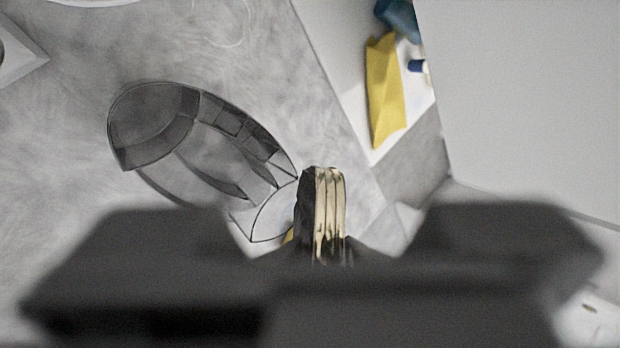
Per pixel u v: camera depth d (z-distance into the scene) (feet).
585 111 0.719
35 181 0.829
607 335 4.478
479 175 1.187
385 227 7.255
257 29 1.066
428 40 0.906
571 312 4.676
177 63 0.949
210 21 0.968
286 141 1.288
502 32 0.730
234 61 1.053
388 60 1.624
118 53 0.852
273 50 1.126
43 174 0.835
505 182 1.105
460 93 0.962
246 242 1.326
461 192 7.533
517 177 1.041
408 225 7.322
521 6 0.660
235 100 1.098
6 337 0.901
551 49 0.677
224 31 1.003
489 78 0.846
